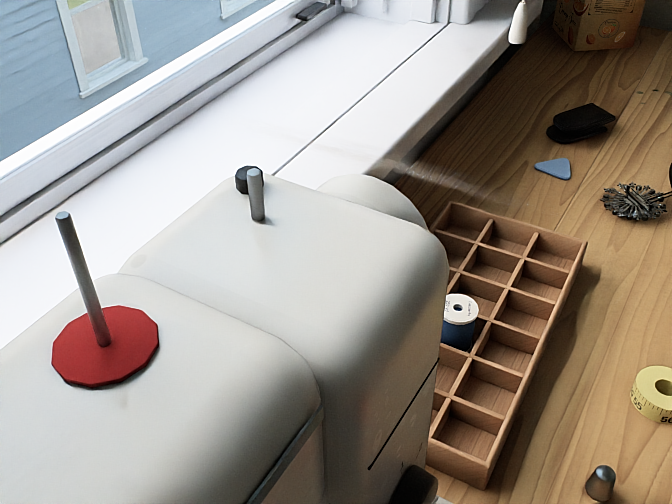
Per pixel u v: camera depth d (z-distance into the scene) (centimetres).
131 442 18.5
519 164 79.1
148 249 27.1
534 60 98.9
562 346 58.4
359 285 25.1
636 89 92.0
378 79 72.1
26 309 49.2
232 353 20.8
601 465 47.4
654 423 52.5
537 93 91.6
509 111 88.2
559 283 62.6
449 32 80.6
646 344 58.5
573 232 69.8
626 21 98.7
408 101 68.5
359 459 25.9
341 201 29.4
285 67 77.2
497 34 80.0
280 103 71.0
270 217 28.2
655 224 70.5
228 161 63.1
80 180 59.7
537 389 55.1
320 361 23.0
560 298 58.5
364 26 85.3
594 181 76.4
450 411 52.3
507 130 84.7
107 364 20.3
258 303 24.5
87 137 59.6
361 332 23.8
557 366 56.8
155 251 26.8
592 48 100.7
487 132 84.5
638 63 97.7
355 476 26.4
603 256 67.0
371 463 26.8
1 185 53.7
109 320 21.6
